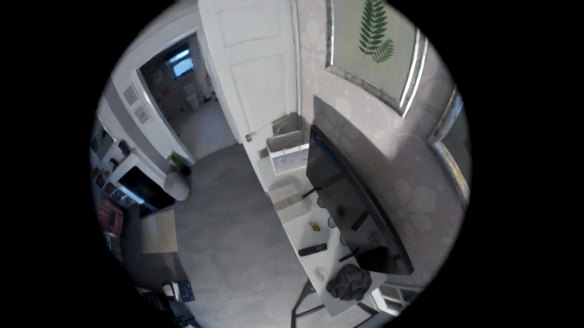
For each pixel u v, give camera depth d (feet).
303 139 3.210
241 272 3.892
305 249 2.186
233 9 1.036
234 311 2.738
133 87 2.460
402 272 0.674
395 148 1.200
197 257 4.168
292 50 2.114
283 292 3.348
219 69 1.800
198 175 6.751
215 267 3.965
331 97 1.980
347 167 1.425
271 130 3.502
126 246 3.527
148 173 4.695
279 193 2.964
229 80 2.052
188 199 5.901
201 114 10.854
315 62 1.855
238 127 2.916
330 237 2.316
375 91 1.095
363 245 1.472
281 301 3.104
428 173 0.795
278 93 2.801
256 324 2.365
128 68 1.703
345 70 1.347
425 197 0.860
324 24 1.133
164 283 2.631
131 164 3.738
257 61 2.047
